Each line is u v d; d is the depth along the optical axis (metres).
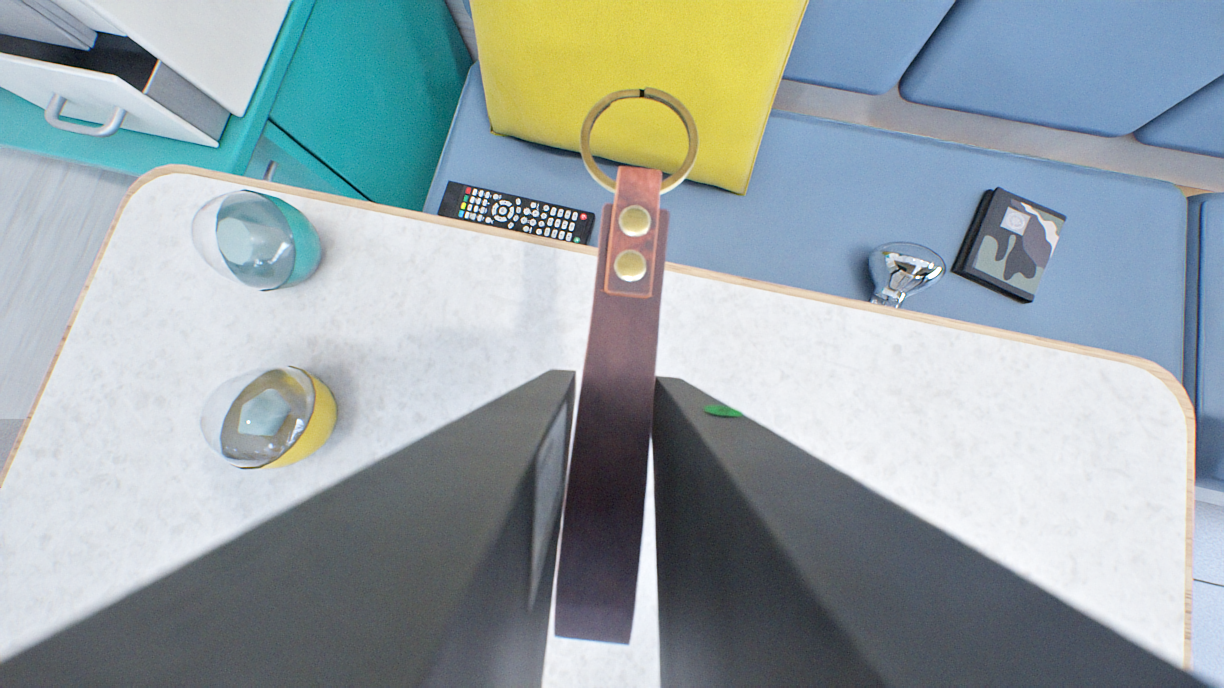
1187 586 0.189
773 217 0.519
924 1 0.411
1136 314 0.487
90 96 0.333
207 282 0.225
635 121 0.436
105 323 0.223
